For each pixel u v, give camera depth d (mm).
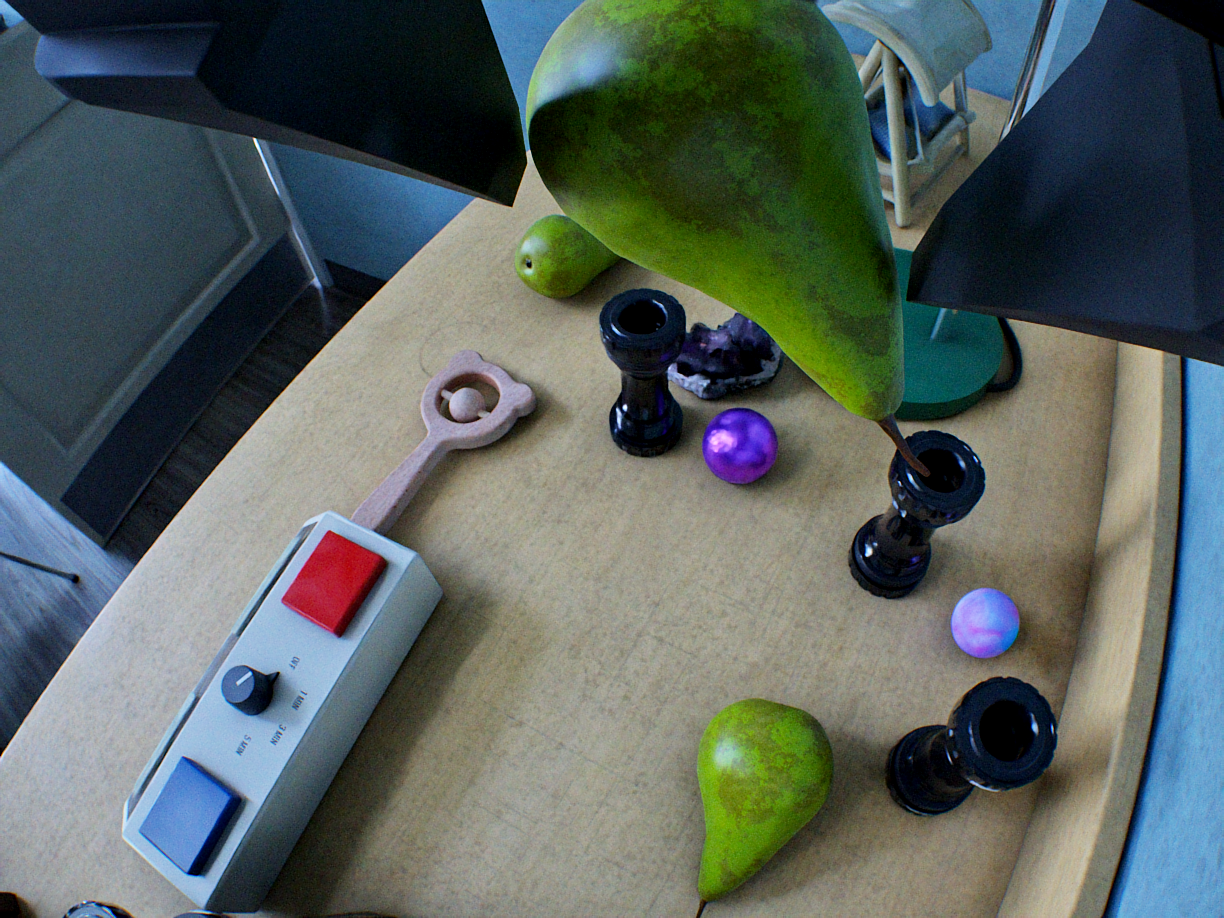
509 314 495
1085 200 70
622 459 422
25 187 1000
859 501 397
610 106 103
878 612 359
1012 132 89
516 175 126
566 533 396
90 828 300
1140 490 328
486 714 340
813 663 346
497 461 426
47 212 1066
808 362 129
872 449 416
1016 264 84
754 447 376
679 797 313
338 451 436
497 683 349
